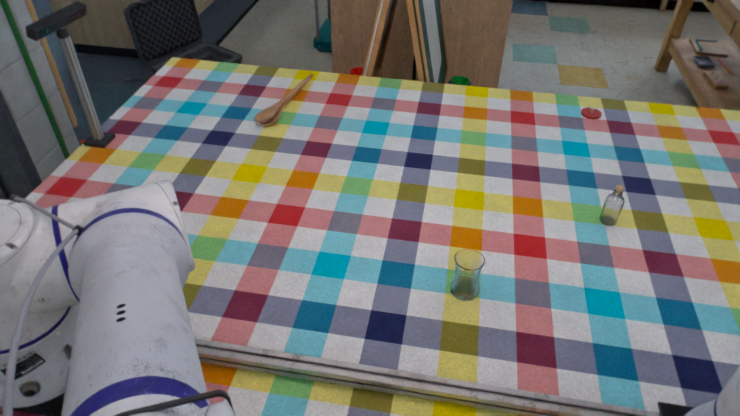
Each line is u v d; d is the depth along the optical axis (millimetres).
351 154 1530
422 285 1168
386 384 957
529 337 1071
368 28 2697
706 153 1560
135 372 452
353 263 1213
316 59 4006
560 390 985
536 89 3713
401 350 1043
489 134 1618
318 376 984
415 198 1388
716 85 3217
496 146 1571
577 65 3995
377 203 1371
